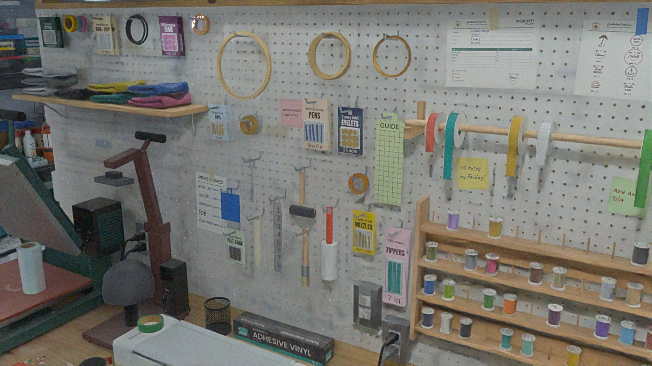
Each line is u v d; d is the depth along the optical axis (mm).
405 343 1516
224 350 1446
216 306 1911
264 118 1628
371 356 1627
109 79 1925
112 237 1913
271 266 1744
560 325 1287
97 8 1876
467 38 1283
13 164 1602
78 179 2140
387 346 1485
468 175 1356
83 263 1972
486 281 1395
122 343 1478
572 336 1254
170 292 1823
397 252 1459
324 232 1612
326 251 1540
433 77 1345
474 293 1423
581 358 1302
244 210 1748
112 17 1820
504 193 1322
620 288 1238
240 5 1581
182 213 1892
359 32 1416
